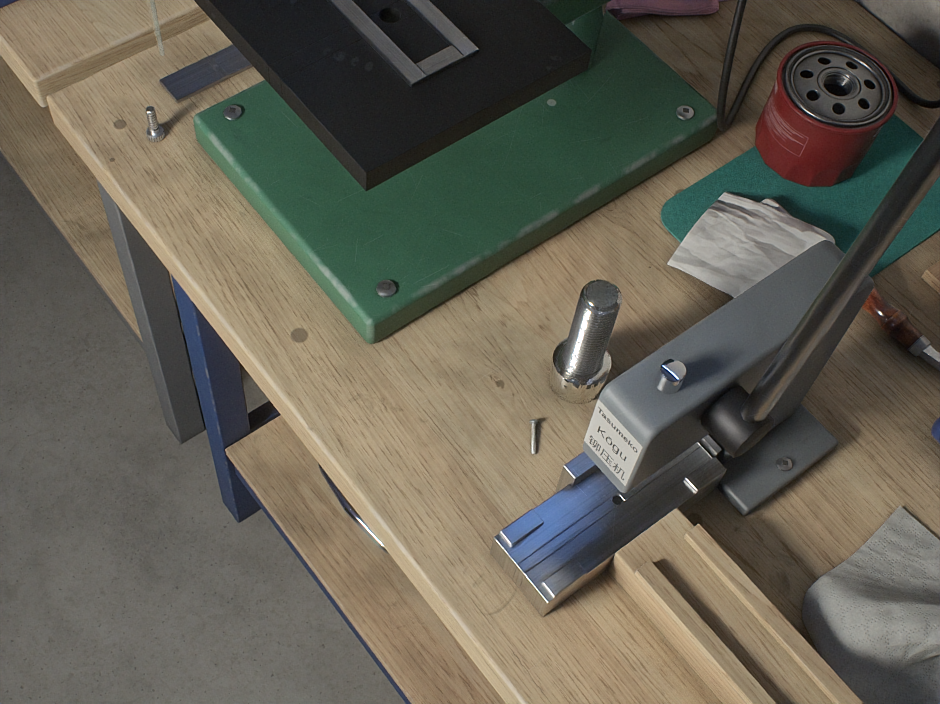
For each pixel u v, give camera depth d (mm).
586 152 1045
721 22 1183
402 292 963
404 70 866
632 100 1078
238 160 1021
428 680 1464
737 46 1168
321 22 892
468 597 876
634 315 1006
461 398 958
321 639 1734
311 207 1000
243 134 1035
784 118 1032
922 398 980
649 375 743
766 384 713
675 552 865
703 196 1070
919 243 1058
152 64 1117
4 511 1806
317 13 896
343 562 1534
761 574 896
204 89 1103
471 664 1477
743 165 1090
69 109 1085
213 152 1045
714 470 899
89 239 1762
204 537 1802
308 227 990
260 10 895
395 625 1496
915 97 1135
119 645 1715
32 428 1877
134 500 1826
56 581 1757
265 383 969
